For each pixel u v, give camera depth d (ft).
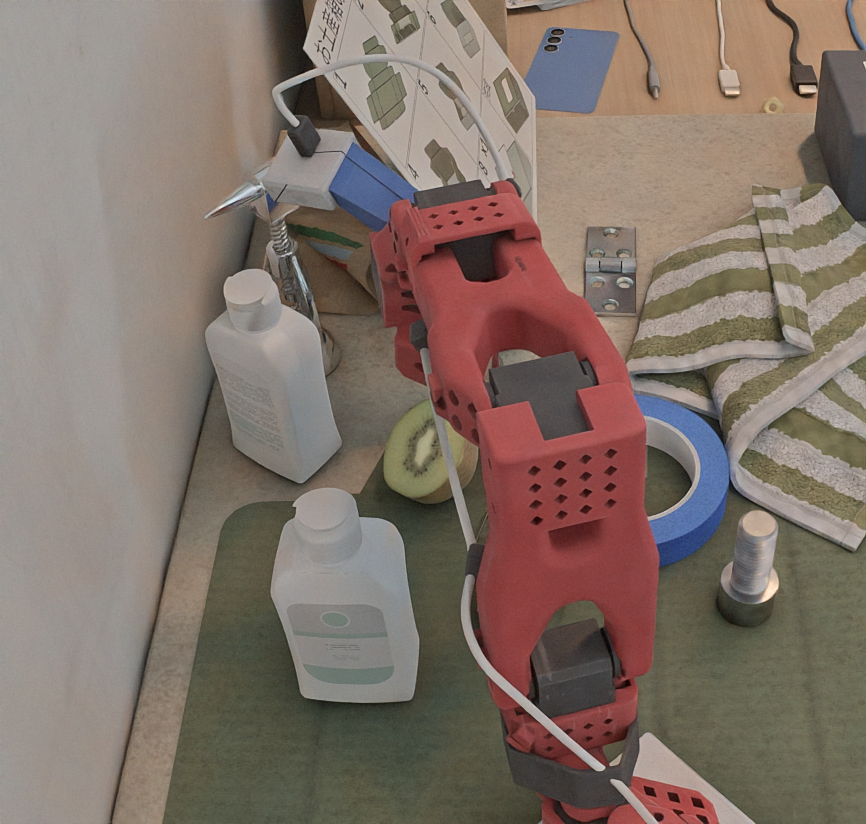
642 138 3.183
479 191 1.722
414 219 1.649
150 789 2.006
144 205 2.301
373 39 2.392
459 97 1.782
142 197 2.289
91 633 1.986
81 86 1.976
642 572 1.435
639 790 1.812
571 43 3.682
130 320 2.220
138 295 2.265
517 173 2.852
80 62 1.969
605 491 1.326
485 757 1.989
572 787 1.588
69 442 1.923
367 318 2.780
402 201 1.731
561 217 2.974
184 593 2.290
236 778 1.999
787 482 2.313
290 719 2.071
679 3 3.825
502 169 1.808
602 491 1.325
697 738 1.973
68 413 1.922
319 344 2.297
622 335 2.668
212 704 2.104
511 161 2.847
